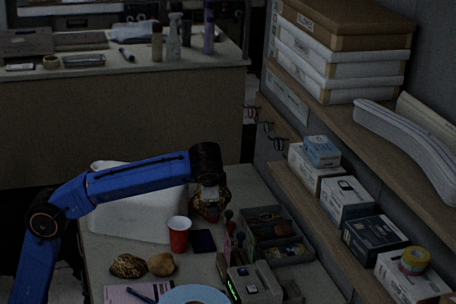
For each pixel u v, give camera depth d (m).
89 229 2.007
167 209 1.903
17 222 3.509
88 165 3.668
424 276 1.218
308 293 1.786
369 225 1.388
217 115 3.783
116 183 1.538
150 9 5.286
